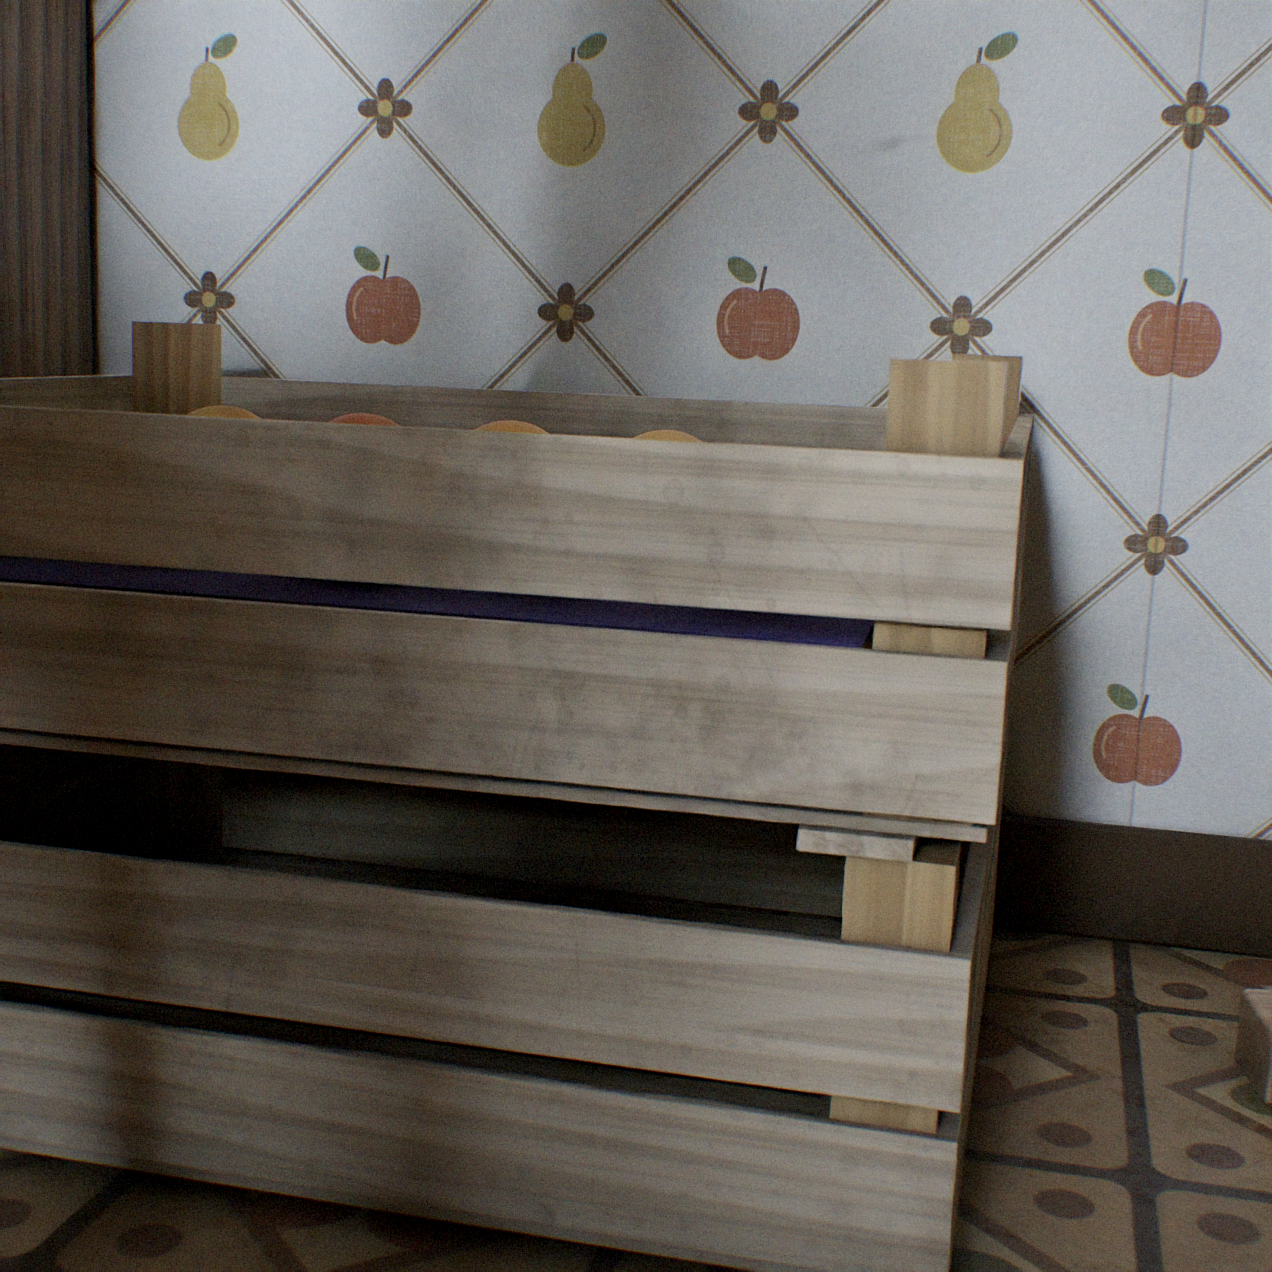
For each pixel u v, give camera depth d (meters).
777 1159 0.458
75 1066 0.506
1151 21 0.699
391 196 0.787
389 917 0.474
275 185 0.799
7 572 0.507
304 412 0.762
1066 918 0.763
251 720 0.475
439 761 0.464
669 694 0.446
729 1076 0.458
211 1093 0.497
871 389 0.750
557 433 0.737
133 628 0.479
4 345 0.759
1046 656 0.751
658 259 0.763
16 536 0.482
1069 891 0.761
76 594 0.481
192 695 0.478
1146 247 0.714
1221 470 0.721
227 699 0.476
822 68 0.732
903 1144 0.449
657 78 0.750
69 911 0.498
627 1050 0.463
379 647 0.463
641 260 0.764
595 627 0.457
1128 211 0.713
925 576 0.426
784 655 0.438
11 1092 0.513
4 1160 0.527
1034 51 0.711
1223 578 0.728
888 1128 0.452
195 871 0.486
